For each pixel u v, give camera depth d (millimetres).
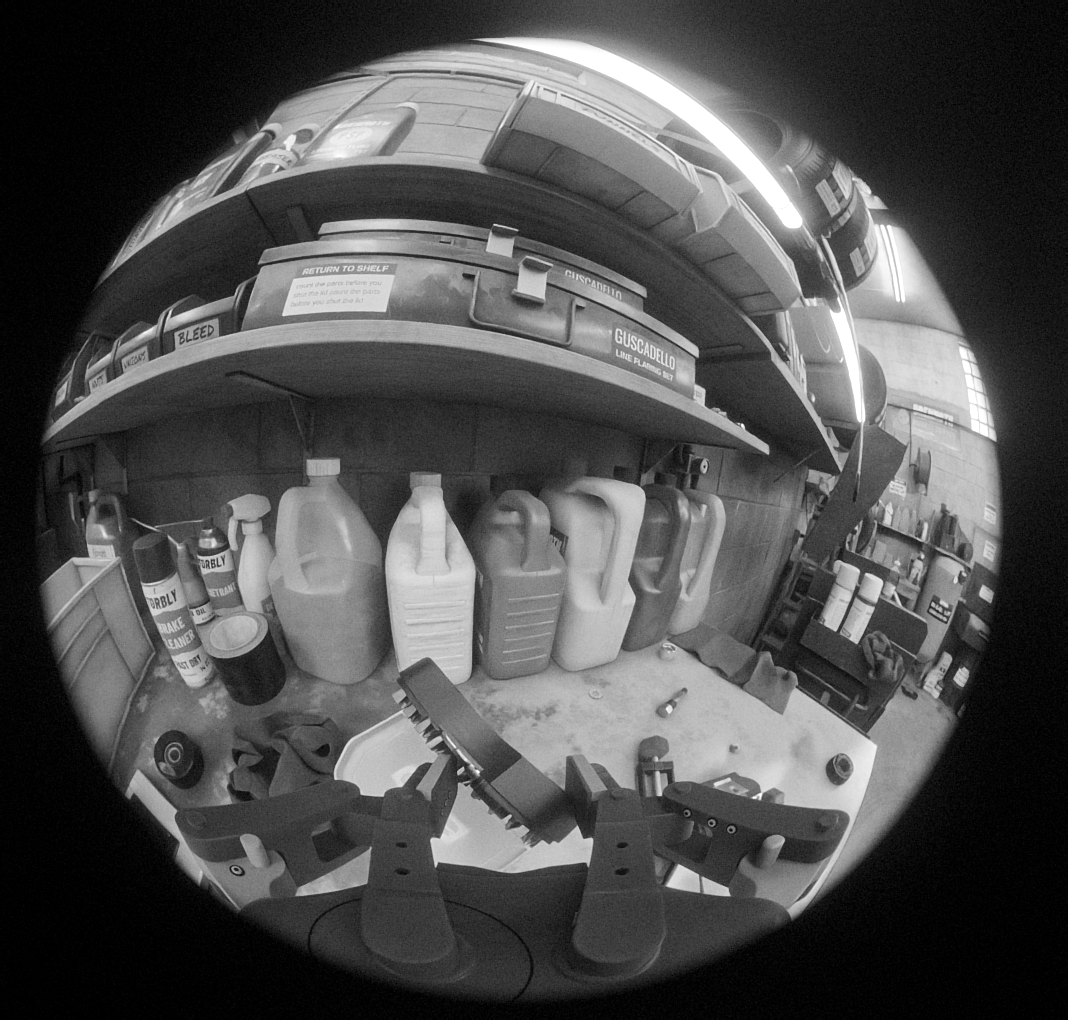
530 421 517
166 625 136
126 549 154
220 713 157
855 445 347
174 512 277
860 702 205
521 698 340
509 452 520
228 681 179
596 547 410
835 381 608
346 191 103
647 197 130
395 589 286
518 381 265
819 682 343
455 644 325
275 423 348
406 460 458
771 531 1124
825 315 462
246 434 328
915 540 798
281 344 124
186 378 107
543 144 83
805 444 734
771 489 1004
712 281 232
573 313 198
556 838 57
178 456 260
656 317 373
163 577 141
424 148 204
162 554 142
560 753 254
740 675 350
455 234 165
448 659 328
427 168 101
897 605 200
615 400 289
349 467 425
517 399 372
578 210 165
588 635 378
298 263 106
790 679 288
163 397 117
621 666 413
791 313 629
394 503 470
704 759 216
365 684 313
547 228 204
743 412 724
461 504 516
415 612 295
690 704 315
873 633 248
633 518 346
